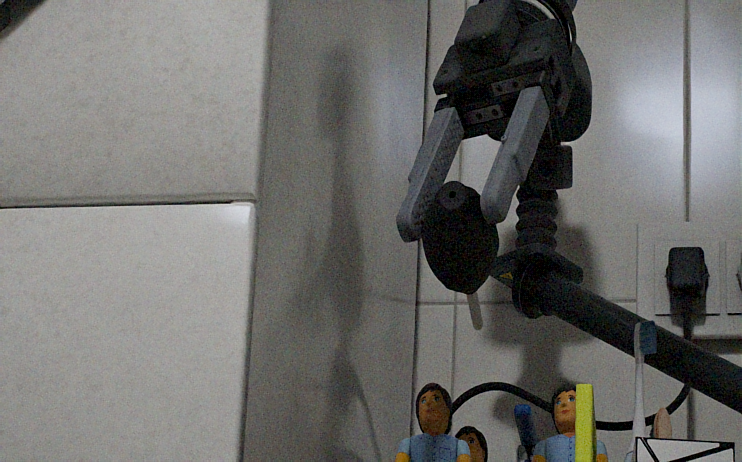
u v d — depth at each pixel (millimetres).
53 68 1289
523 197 1786
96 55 1287
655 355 1658
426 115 1945
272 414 1277
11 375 1227
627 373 1830
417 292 1888
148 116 1267
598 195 1891
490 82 1402
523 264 1753
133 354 1219
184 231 1240
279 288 1301
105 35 1291
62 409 1215
